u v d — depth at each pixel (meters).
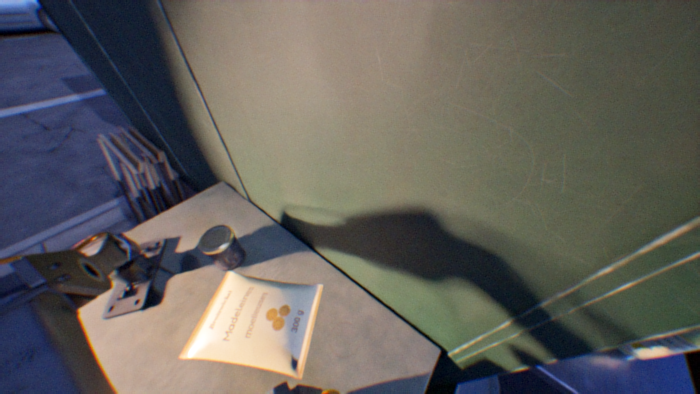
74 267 0.238
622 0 0.107
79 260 0.256
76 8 0.723
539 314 0.241
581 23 0.119
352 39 0.203
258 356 0.399
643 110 0.122
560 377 0.387
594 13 0.114
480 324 0.328
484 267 0.260
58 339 0.176
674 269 0.147
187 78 0.470
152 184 1.307
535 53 0.136
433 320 0.412
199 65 0.416
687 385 0.385
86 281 0.239
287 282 0.509
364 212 0.351
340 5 0.192
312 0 0.205
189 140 0.781
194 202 0.706
